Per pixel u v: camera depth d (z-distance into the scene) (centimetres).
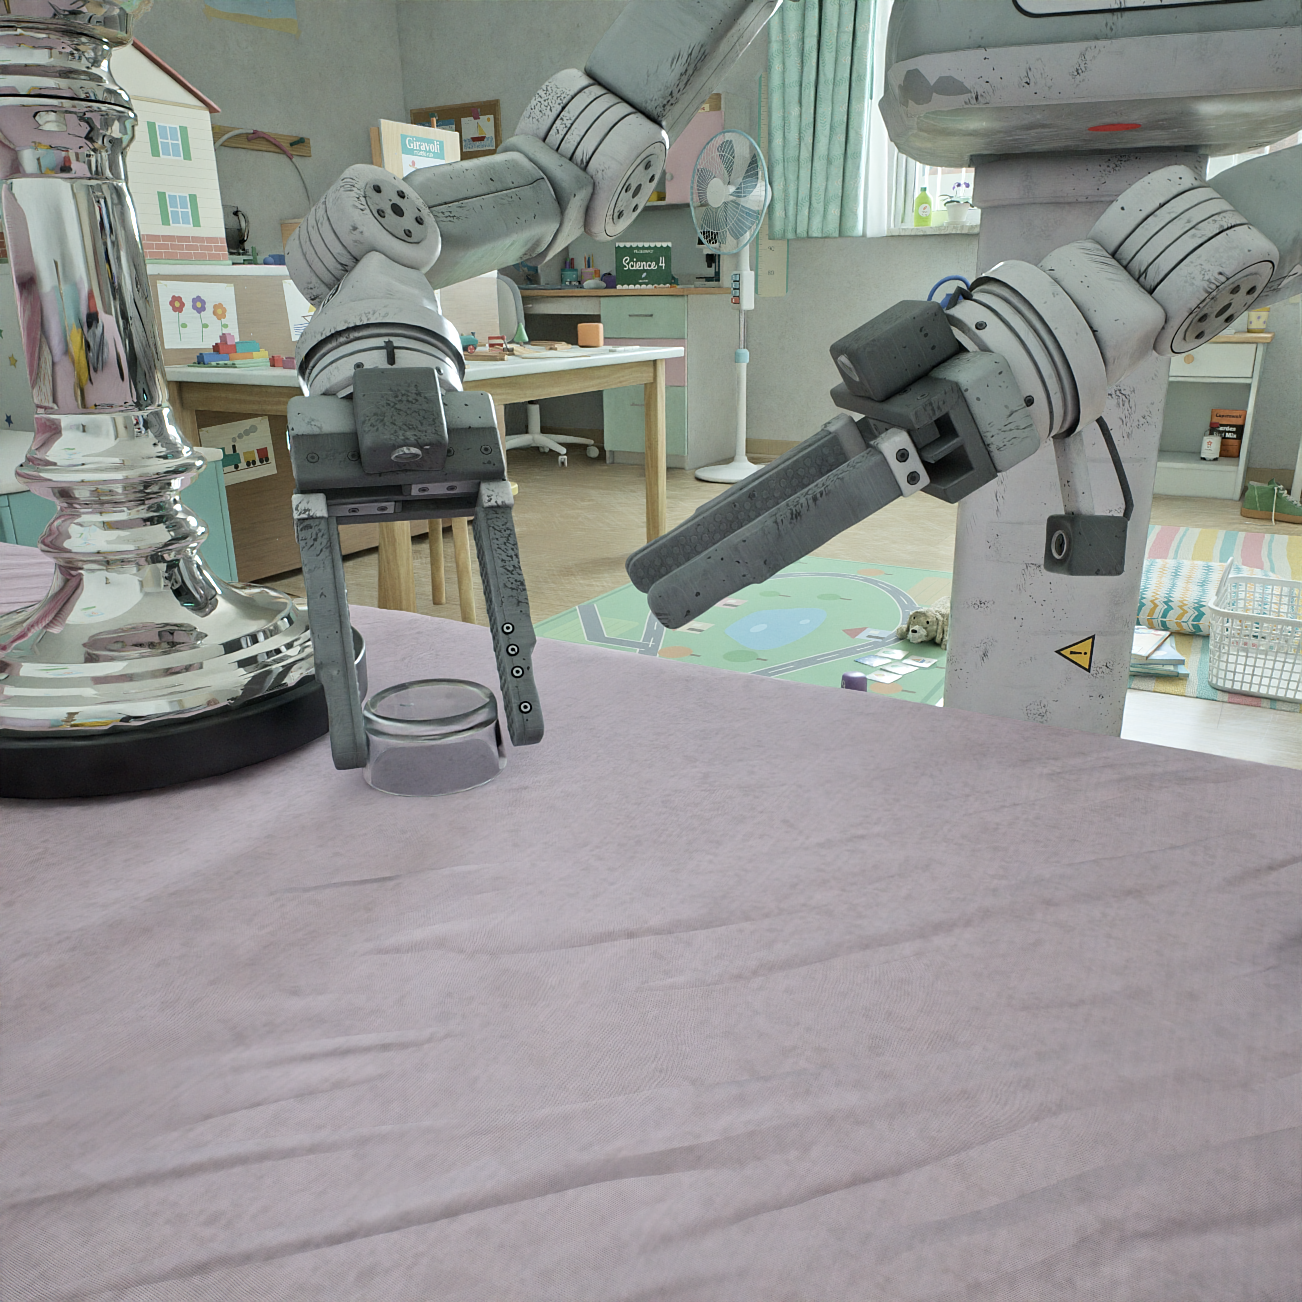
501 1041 26.7
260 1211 21.8
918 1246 20.7
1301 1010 27.2
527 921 31.8
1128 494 43.5
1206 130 66.9
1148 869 33.8
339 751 38.9
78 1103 24.8
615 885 33.7
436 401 41.8
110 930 31.5
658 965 29.7
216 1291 20.0
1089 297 39.1
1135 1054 25.8
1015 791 39.2
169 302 250.2
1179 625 234.6
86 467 40.8
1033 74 59.5
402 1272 20.1
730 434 495.3
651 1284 20.0
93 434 41.0
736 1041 26.5
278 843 36.4
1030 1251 20.6
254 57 476.2
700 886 33.5
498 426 359.7
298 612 47.5
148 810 38.8
